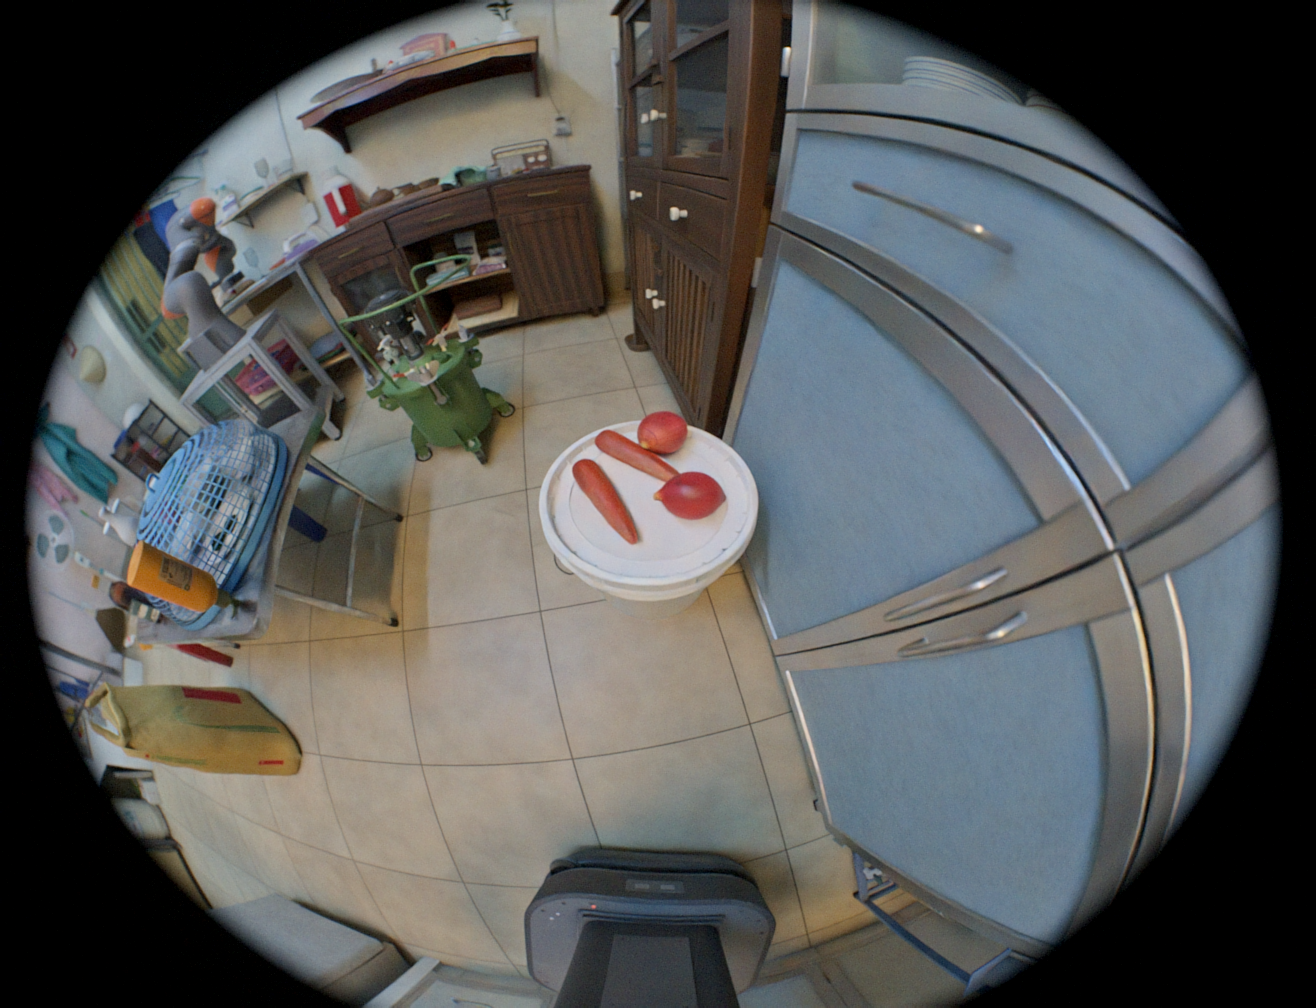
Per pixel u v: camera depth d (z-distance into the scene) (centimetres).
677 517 48.5
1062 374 9.8
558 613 82.6
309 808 47.7
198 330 40.6
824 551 42.5
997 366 13.7
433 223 78.8
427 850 49.0
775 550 58.0
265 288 64.1
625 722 70.2
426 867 45.8
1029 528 14.9
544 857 52.1
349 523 95.1
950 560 22.5
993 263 10.3
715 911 30.6
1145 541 6.5
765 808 58.8
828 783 47.6
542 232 98.1
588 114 64.3
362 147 42.4
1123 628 7.5
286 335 82.6
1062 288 7.0
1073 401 9.7
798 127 14.0
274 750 48.3
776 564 58.8
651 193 54.0
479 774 62.4
